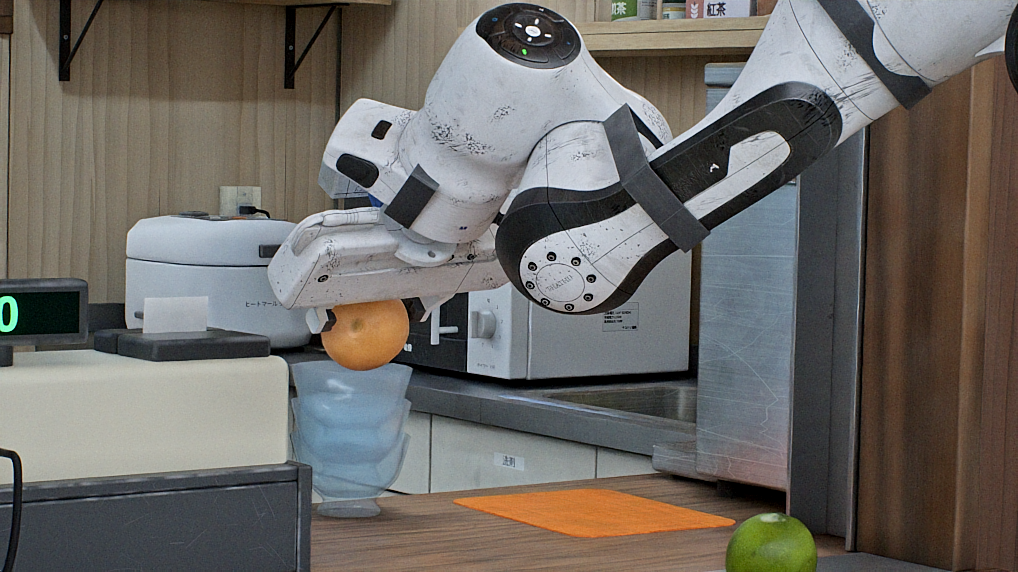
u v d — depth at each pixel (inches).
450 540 83.57
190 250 148.00
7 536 67.83
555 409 124.26
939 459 79.74
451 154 63.74
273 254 148.82
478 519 88.27
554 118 63.14
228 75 169.61
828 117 57.94
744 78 58.73
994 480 81.19
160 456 71.57
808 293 85.29
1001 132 80.22
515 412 126.61
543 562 79.71
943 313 79.47
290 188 173.38
